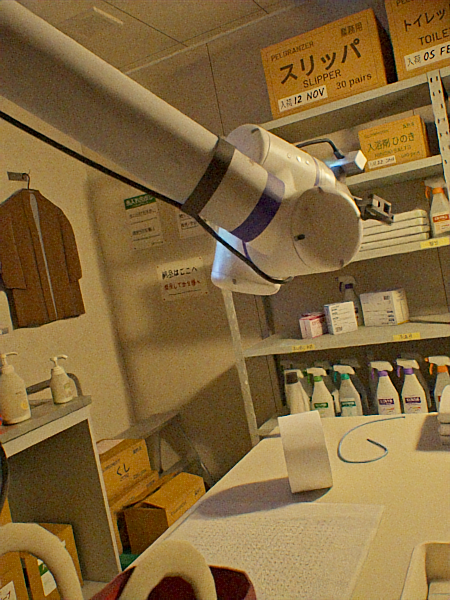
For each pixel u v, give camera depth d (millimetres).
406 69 2034
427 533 798
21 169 2777
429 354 2500
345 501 946
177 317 3060
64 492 2208
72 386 2857
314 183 816
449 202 2390
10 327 2566
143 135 562
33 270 2629
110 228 3188
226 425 3005
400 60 2039
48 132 2990
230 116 2784
